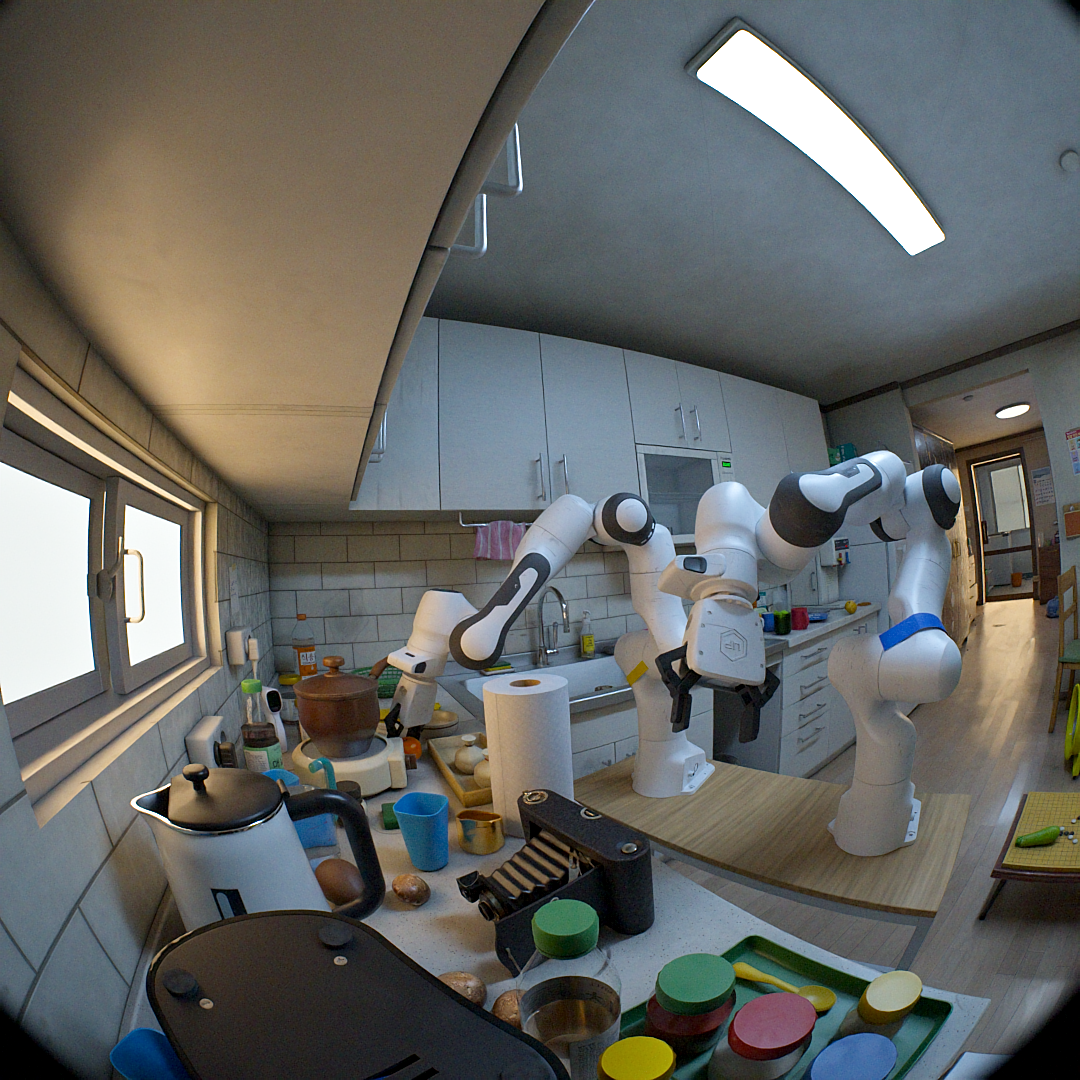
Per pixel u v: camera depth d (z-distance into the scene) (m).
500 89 0.155
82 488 0.380
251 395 0.446
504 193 0.261
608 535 0.950
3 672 0.191
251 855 0.225
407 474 1.441
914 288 1.431
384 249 0.255
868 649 0.579
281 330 0.330
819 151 0.809
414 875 0.409
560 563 0.932
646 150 0.970
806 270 1.463
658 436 1.898
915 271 1.311
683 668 0.511
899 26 0.350
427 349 1.532
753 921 0.296
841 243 1.257
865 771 0.526
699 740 1.466
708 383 2.098
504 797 0.568
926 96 0.517
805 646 1.792
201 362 0.351
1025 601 3.577
